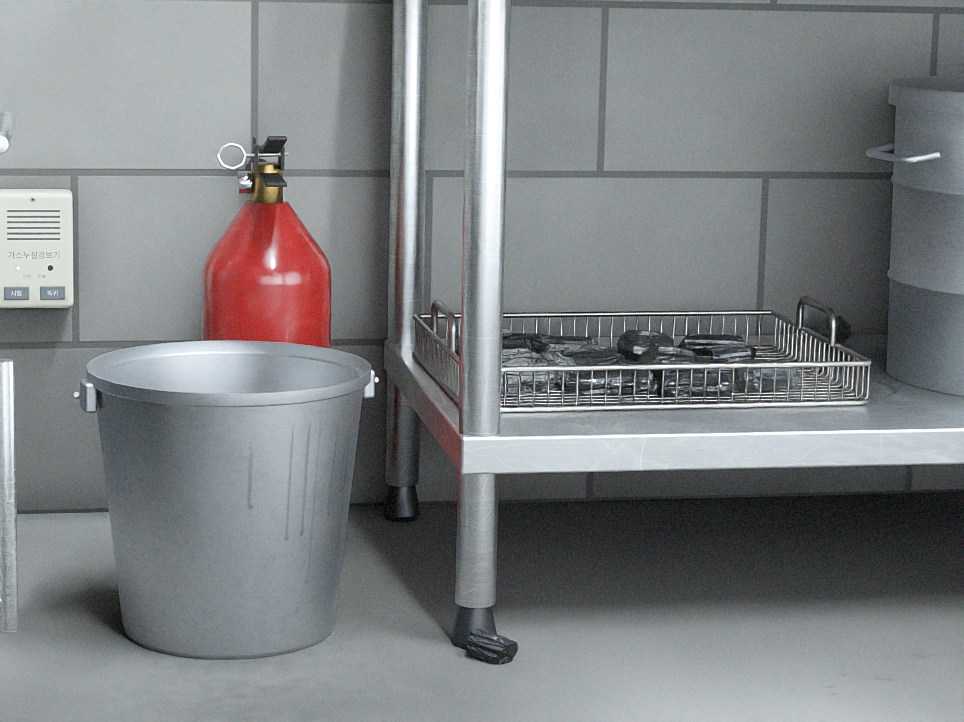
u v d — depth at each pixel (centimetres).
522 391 218.5
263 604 200.6
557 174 253.5
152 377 215.1
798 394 222.8
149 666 199.3
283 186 223.7
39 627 209.6
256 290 229.0
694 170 256.3
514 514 254.6
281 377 217.9
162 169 245.5
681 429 207.1
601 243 255.9
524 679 198.1
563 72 251.4
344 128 248.2
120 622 211.7
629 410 214.9
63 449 249.3
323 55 246.3
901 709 192.5
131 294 247.4
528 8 249.3
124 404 197.6
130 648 204.1
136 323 248.1
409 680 197.2
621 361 228.2
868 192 260.5
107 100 243.0
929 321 226.6
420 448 256.6
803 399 220.3
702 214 257.4
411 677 198.0
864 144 259.3
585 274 256.3
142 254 246.8
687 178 256.3
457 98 249.8
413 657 203.5
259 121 246.4
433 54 248.4
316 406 197.9
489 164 197.6
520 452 203.0
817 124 257.9
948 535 249.8
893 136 259.8
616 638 210.3
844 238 261.0
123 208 245.5
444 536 244.6
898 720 189.8
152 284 247.6
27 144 242.4
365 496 256.5
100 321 247.4
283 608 201.7
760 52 255.0
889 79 258.4
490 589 205.4
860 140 259.1
